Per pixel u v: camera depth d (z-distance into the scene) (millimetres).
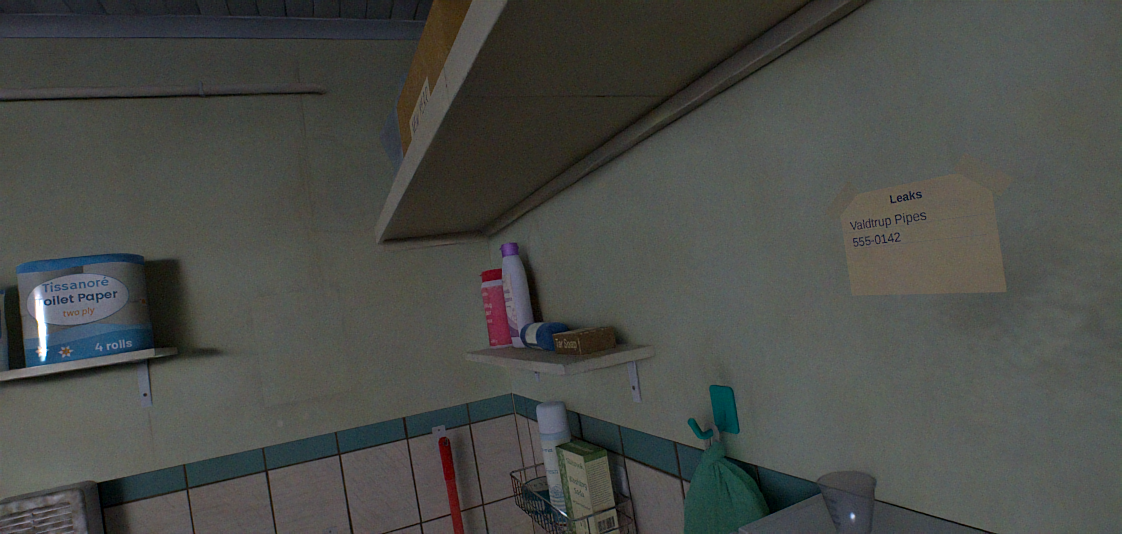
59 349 960
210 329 1169
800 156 494
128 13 1140
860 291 452
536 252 1125
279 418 1200
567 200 958
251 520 1154
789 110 498
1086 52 296
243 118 1243
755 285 568
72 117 1114
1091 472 318
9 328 1034
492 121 610
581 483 853
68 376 1062
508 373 1410
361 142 1339
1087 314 312
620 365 860
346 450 1244
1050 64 313
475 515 1336
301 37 1307
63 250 1083
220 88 1207
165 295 1144
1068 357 323
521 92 540
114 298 1008
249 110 1250
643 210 744
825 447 507
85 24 1126
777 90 507
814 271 496
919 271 403
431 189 883
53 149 1095
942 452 404
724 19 449
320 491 1213
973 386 378
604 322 891
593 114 644
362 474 1251
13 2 1034
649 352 756
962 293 378
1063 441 330
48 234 1076
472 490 1341
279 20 1267
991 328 363
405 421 1302
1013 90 332
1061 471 333
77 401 1063
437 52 673
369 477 1256
